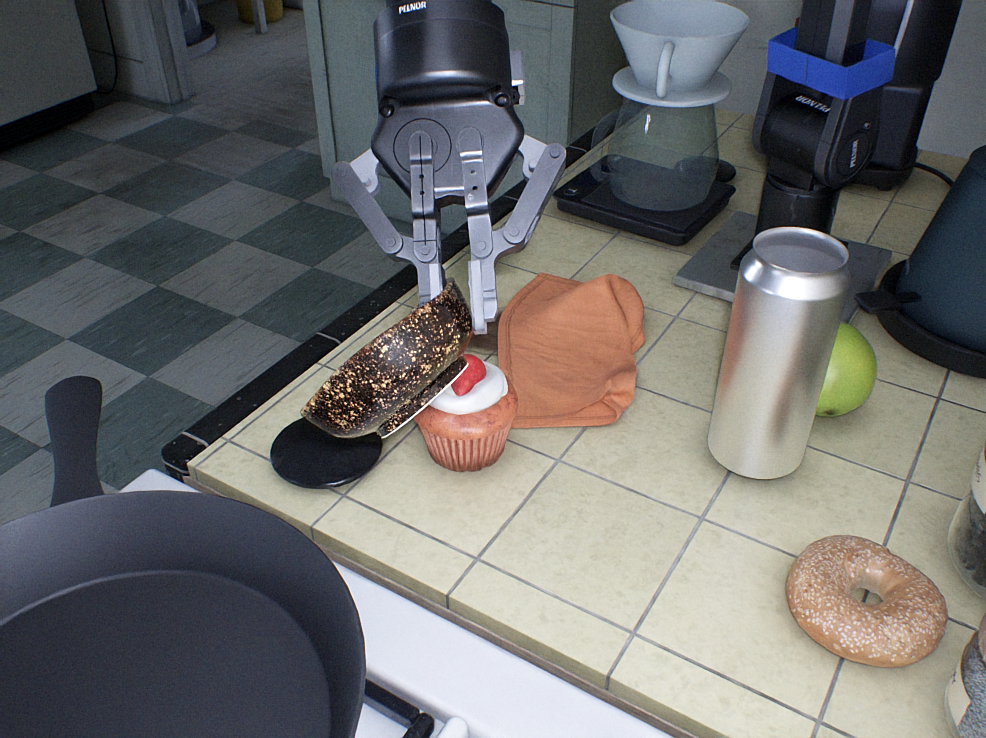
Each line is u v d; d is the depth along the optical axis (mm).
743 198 982
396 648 527
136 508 519
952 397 710
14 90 3228
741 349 583
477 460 639
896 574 544
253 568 516
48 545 511
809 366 572
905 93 925
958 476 640
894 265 824
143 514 521
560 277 852
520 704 498
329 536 600
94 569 524
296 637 495
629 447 666
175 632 498
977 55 2084
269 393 718
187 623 503
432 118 499
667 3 887
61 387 588
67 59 3362
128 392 2193
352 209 2940
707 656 524
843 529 601
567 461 655
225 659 484
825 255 584
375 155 504
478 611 551
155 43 3521
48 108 3405
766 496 626
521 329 771
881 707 497
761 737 484
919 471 644
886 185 987
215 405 2151
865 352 659
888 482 636
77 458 536
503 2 2261
